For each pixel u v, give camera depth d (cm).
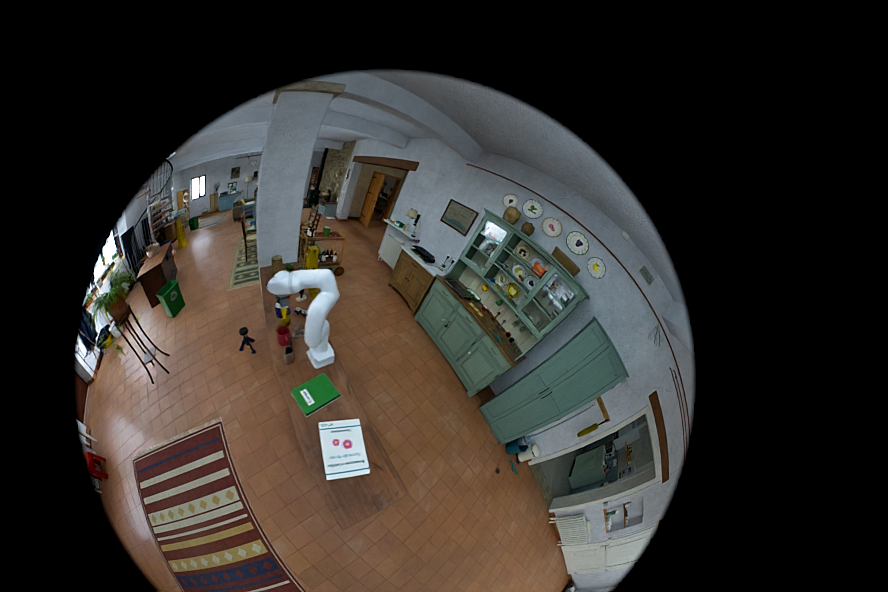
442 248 269.0
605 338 95.2
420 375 259.4
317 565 113.5
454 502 182.3
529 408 188.1
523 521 185.5
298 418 89.6
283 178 78.7
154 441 100.7
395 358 261.0
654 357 56.7
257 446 153.8
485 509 185.4
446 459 207.8
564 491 233.7
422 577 127.4
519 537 170.6
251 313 226.0
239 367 184.6
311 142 59.0
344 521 71.3
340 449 88.3
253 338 208.6
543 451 215.5
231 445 143.7
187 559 57.0
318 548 123.6
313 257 199.8
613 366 92.0
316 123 43.3
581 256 107.3
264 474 143.4
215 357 178.2
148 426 102.5
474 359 242.8
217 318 203.0
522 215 142.6
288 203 101.2
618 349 102.3
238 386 174.3
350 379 223.7
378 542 141.6
